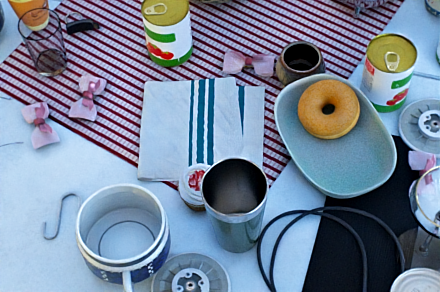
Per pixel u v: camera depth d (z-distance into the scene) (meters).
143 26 1.494
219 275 1.242
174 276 1.246
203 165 1.293
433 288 1.111
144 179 1.333
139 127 1.384
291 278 1.243
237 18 1.498
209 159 1.343
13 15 1.517
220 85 1.414
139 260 1.168
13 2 1.419
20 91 1.428
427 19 1.487
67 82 1.435
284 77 1.383
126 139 1.373
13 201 1.322
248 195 1.237
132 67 1.449
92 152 1.364
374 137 1.336
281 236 1.274
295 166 1.341
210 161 1.341
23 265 1.266
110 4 1.522
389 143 1.307
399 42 1.328
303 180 1.327
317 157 1.338
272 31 1.481
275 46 1.463
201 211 1.304
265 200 1.145
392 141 1.298
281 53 1.384
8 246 1.283
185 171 1.277
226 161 1.176
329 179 1.316
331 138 1.337
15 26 1.504
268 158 1.347
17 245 1.283
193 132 1.372
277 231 1.283
